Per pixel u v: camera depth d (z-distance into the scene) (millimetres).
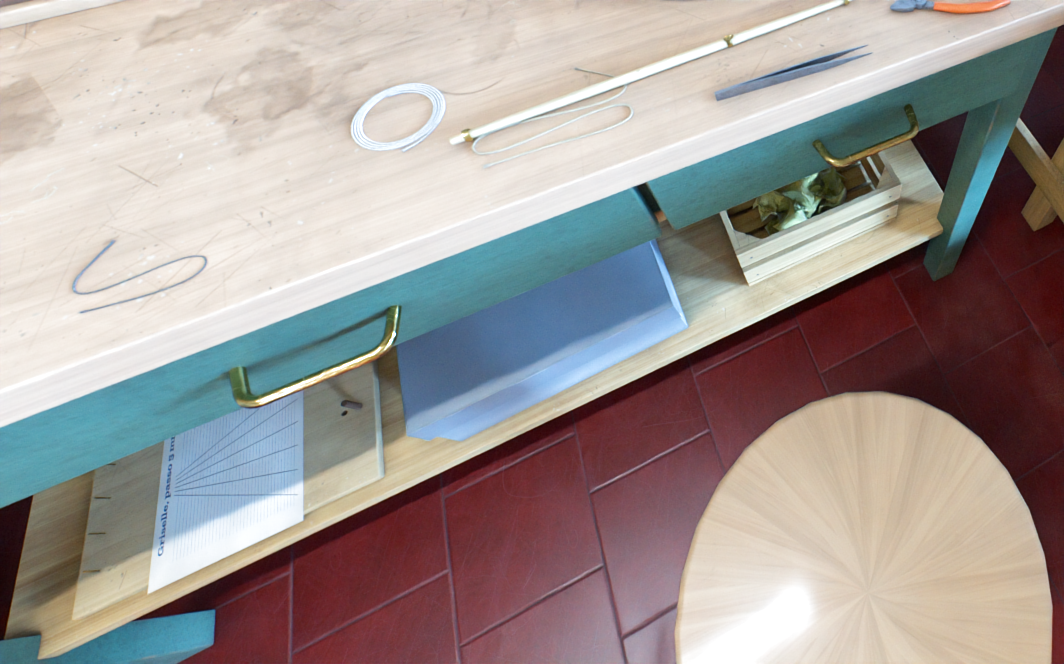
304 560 880
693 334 885
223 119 389
